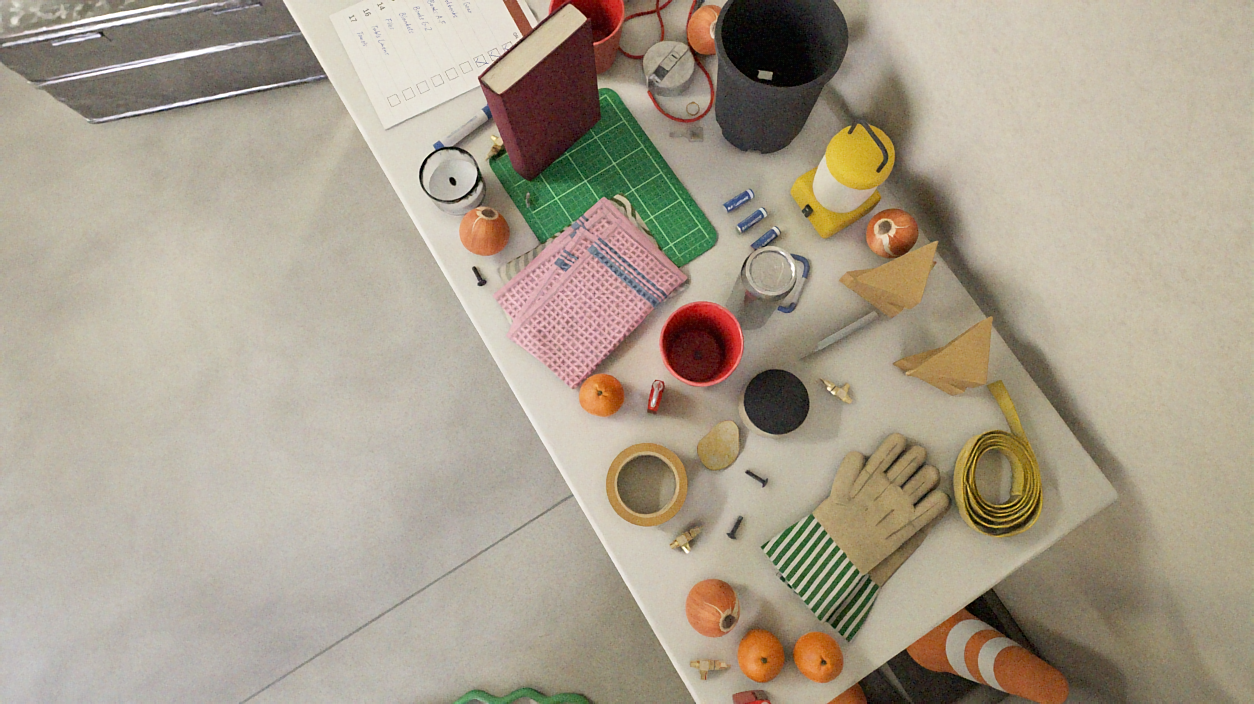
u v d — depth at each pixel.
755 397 0.888
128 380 1.681
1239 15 0.520
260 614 1.570
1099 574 1.134
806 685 0.857
